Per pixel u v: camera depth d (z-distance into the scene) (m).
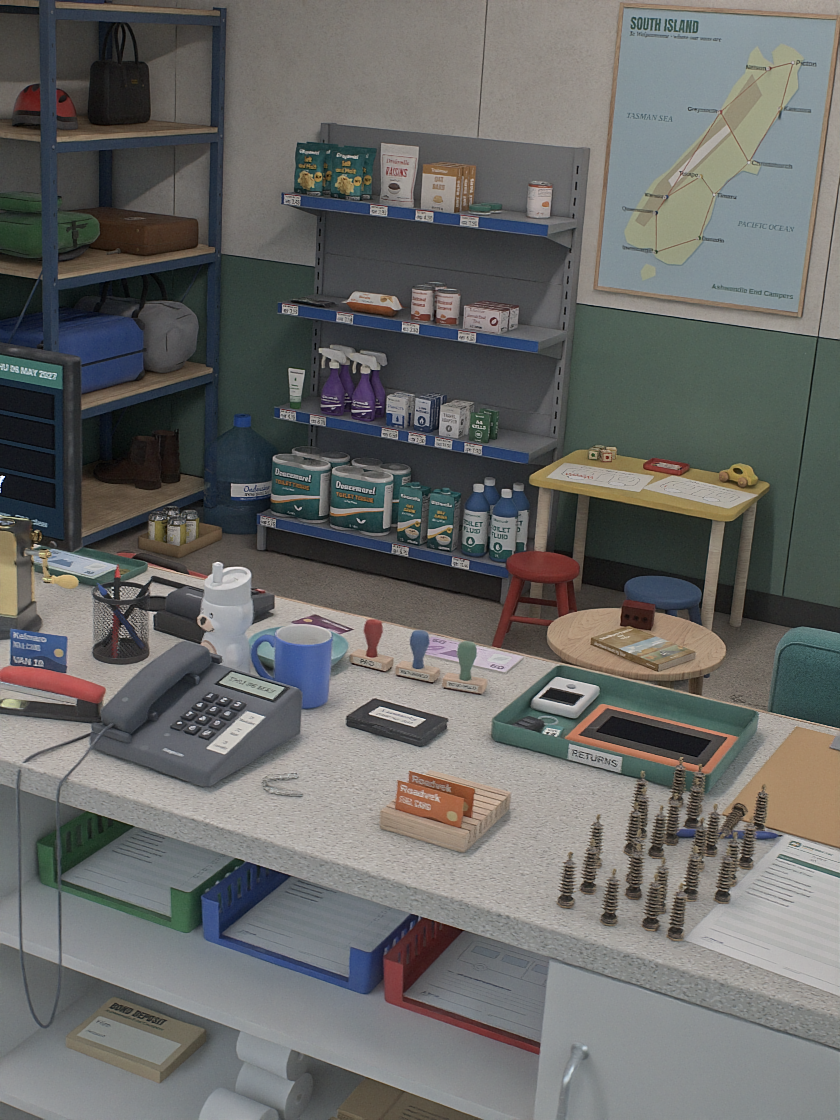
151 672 2.095
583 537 5.492
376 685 2.321
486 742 2.162
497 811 1.944
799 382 5.132
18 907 2.211
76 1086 2.253
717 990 1.659
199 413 6.186
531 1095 1.893
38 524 2.485
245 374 6.049
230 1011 2.014
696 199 5.119
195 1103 2.234
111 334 5.547
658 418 5.371
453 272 5.508
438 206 5.225
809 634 3.559
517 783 2.051
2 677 2.138
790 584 5.314
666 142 5.116
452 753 2.123
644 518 5.484
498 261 5.424
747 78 4.955
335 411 5.588
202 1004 2.025
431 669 2.346
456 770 2.076
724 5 4.941
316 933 2.179
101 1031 2.341
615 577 5.578
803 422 5.159
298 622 2.537
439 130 5.458
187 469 6.278
